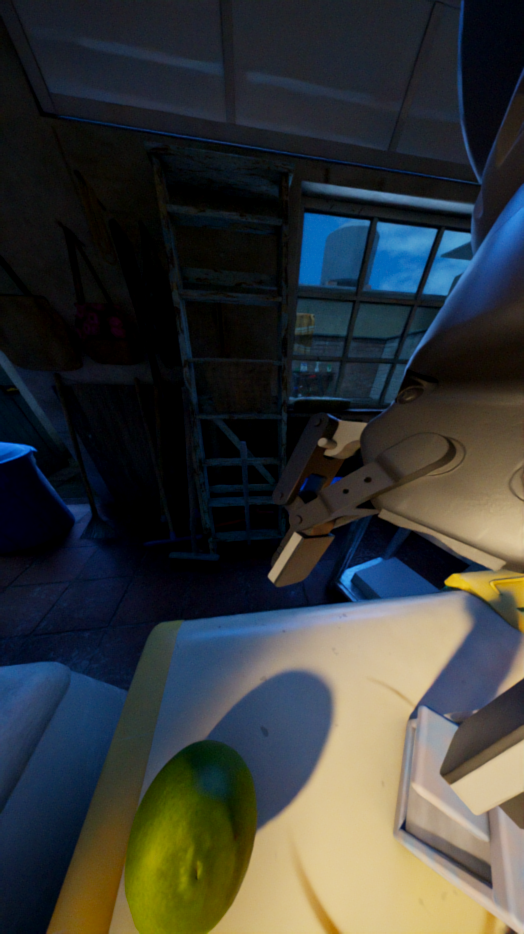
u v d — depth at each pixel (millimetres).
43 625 967
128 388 1237
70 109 724
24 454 1208
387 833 149
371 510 92
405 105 767
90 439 1408
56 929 121
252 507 1861
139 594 1113
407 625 275
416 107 778
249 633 263
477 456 57
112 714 320
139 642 917
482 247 50
